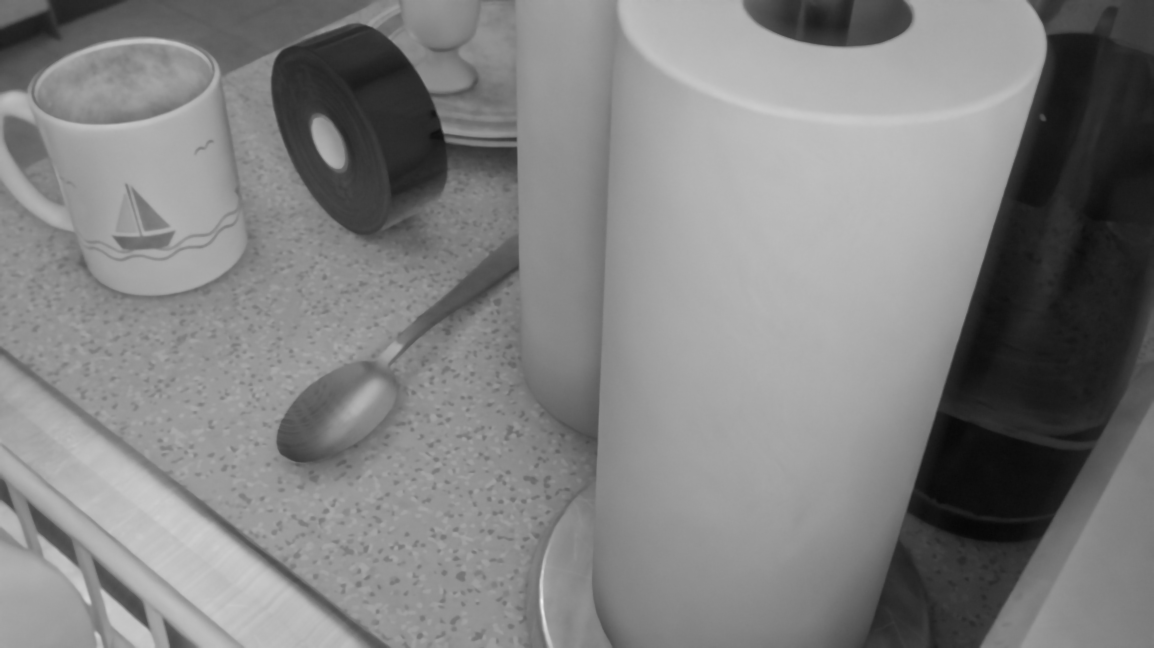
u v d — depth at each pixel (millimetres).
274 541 438
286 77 562
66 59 526
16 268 559
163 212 515
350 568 429
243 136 654
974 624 417
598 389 462
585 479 465
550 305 453
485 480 463
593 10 360
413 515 449
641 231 279
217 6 2752
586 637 395
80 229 528
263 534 440
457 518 448
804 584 331
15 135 2300
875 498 316
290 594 415
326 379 494
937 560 439
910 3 272
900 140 235
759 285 262
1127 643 240
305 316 537
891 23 281
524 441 480
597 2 358
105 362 511
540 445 479
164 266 532
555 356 467
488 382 506
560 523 432
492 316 540
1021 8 271
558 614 402
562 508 443
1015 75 246
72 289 548
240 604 414
